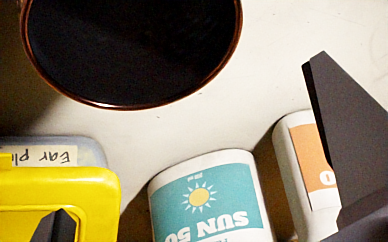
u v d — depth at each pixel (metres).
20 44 0.489
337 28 0.509
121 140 0.546
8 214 0.508
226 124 0.548
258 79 0.527
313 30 0.508
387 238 0.100
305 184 0.507
